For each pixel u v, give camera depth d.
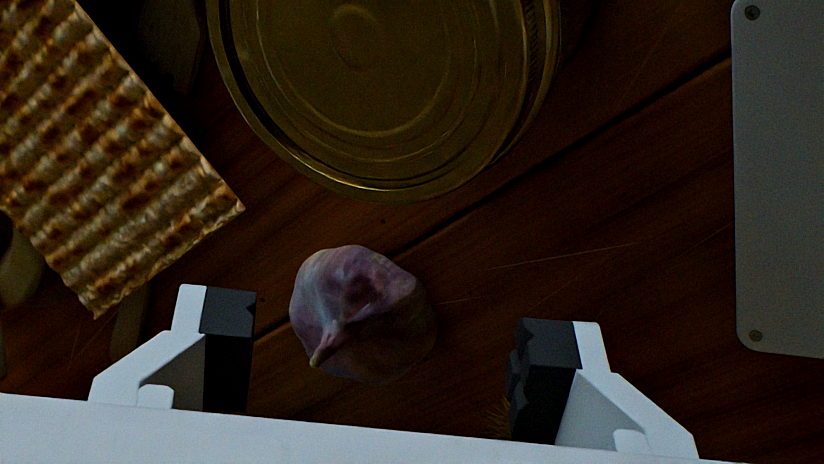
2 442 0.181
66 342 0.631
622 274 0.427
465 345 0.484
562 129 0.409
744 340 0.401
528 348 0.221
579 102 0.400
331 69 0.351
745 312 0.396
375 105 0.350
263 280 0.527
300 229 0.499
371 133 0.355
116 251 0.516
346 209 0.480
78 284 0.542
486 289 0.463
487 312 0.469
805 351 0.391
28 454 0.179
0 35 0.476
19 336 0.651
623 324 0.438
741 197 0.375
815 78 0.342
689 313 0.420
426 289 0.480
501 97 0.324
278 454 0.182
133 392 0.203
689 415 0.443
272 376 0.557
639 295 0.427
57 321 0.625
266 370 0.557
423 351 0.468
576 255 0.433
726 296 0.408
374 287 0.456
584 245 0.429
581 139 0.410
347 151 0.364
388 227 0.473
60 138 0.495
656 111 0.386
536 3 0.314
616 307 0.435
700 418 0.441
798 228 0.370
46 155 0.505
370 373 0.470
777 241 0.376
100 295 0.538
